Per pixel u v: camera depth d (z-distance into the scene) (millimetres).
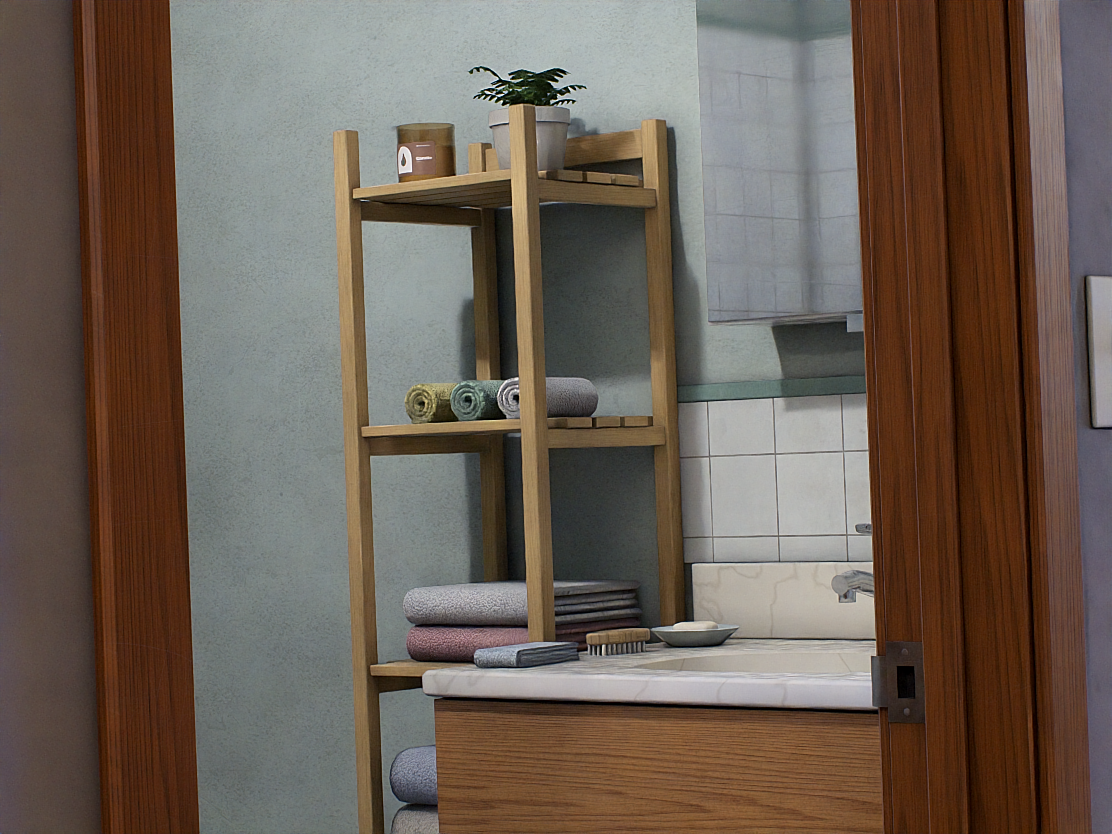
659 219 3802
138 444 1366
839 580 3356
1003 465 2034
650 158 3809
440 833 3364
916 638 2083
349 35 4222
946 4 2060
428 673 3359
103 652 1350
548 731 3253
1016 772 2030
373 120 4193
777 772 3046
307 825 4299
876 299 2103
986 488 2044
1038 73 2040
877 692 2107
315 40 4268
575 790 3229
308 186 4281
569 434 3644
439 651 3776
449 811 3354
